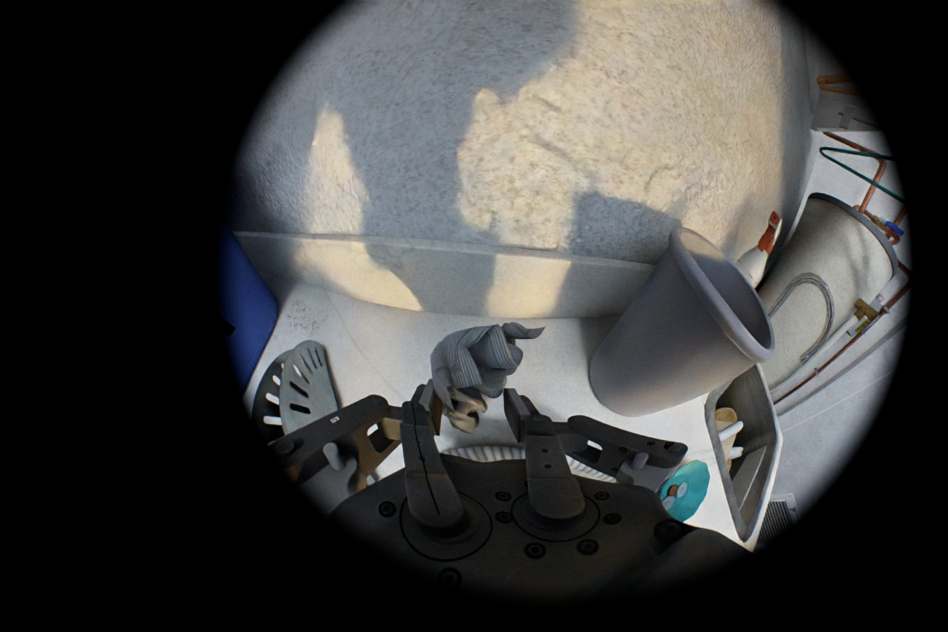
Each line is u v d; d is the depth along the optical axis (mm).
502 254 155
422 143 86
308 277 67
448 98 70
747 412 218
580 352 212
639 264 218
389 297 148
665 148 132
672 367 99
